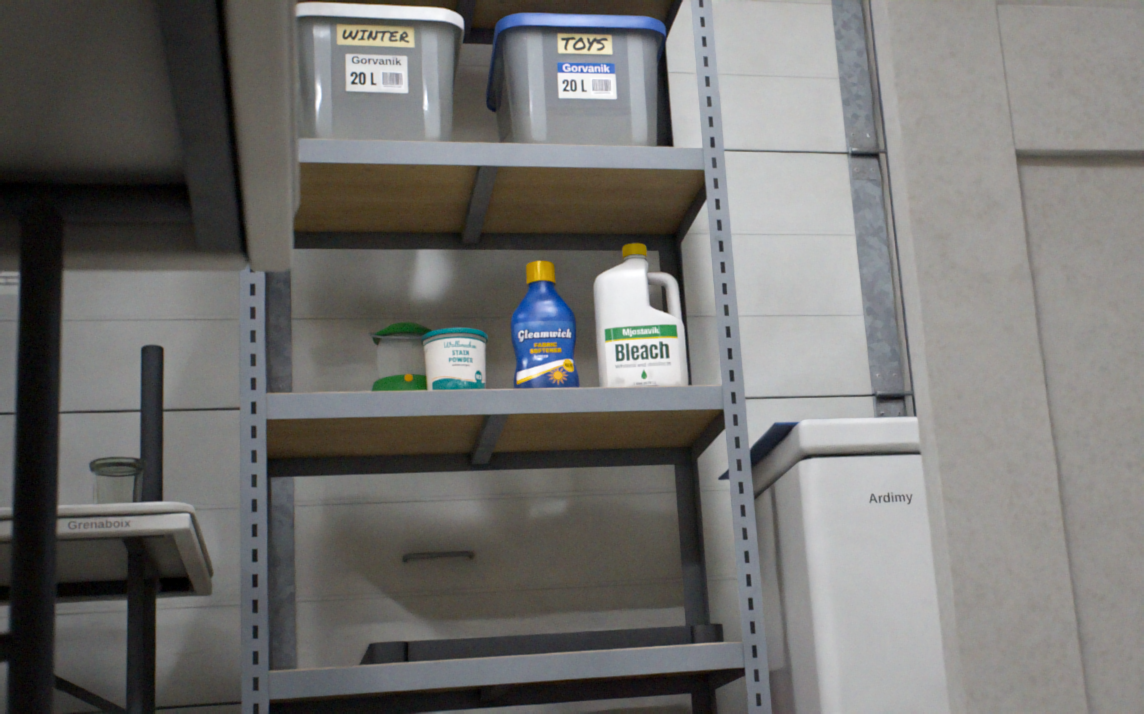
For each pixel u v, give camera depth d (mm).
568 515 3275
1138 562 1446
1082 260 1512
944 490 1406
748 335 3478
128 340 3140
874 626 2658
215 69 782
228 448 3136
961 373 1438
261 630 2549
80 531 2325
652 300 3442
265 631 2551
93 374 3106
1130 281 1518
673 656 2711
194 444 3121
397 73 2887
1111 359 1492
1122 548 1446
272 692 2532
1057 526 1422
